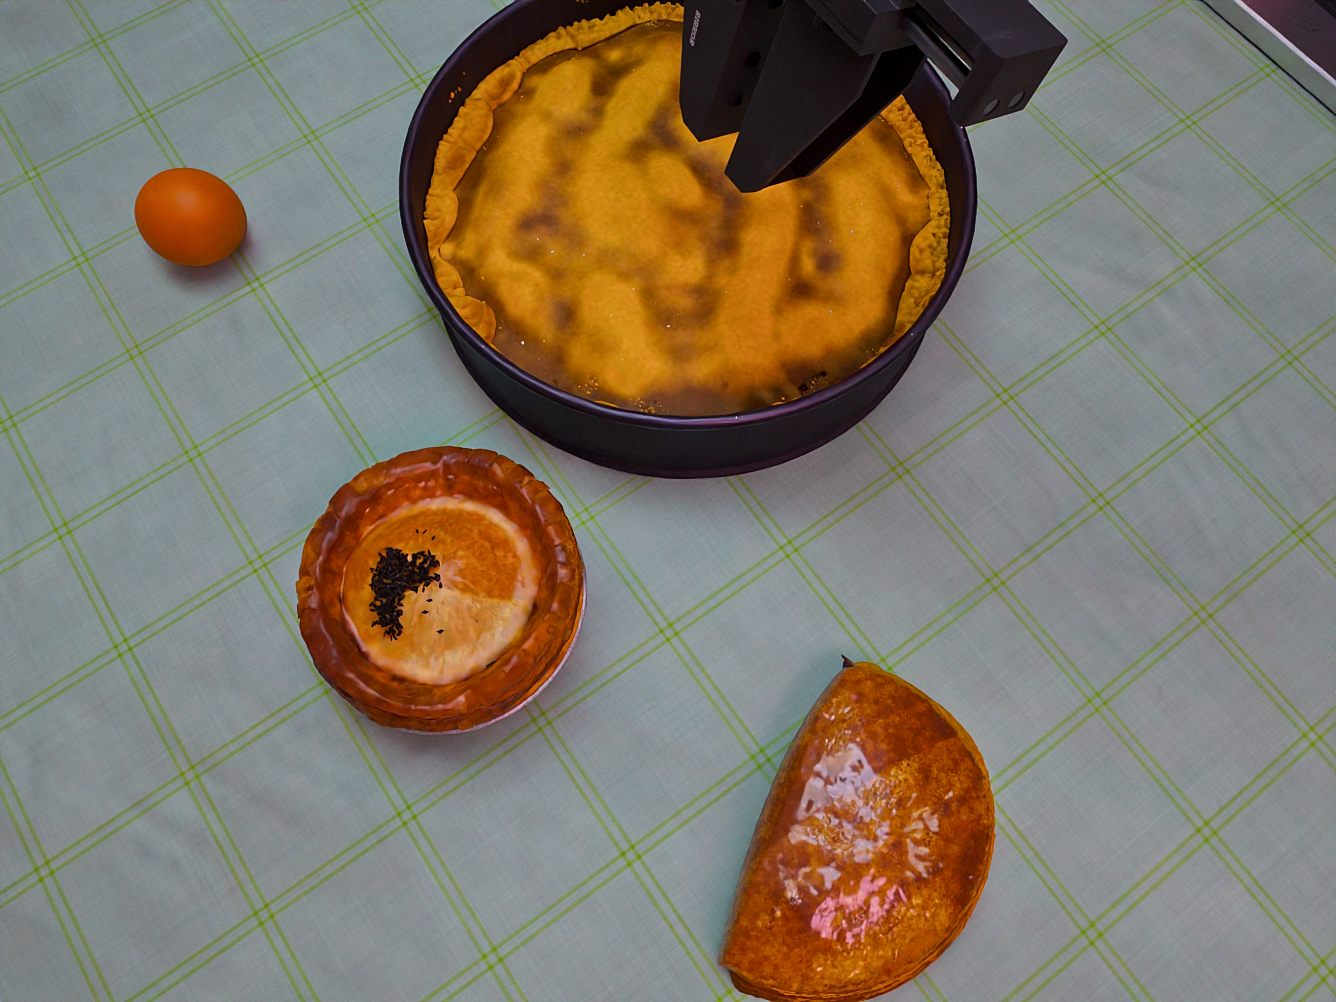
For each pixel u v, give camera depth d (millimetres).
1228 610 455
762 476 476
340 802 421
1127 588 458
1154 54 573
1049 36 235
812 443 475
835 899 378
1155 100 561
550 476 475
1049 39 234
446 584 394
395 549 395
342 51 567
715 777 426
